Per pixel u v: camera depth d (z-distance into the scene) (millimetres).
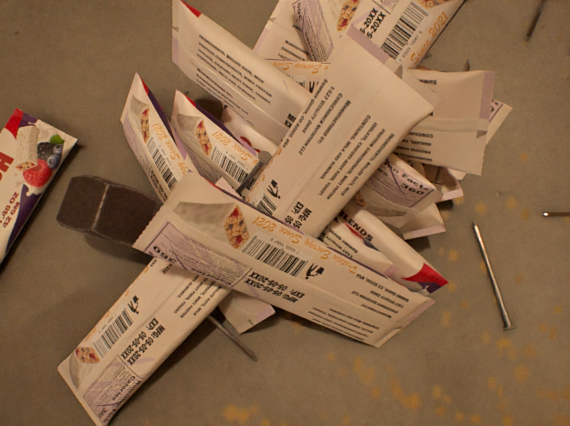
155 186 256
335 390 251
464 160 191
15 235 258
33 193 258
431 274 222
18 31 288
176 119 254
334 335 256
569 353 254
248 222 178
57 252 265
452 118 182
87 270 263
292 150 197
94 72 283
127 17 289
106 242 266
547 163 271
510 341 255
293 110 202
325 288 206
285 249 189
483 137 183
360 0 224
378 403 250
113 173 272
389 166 195
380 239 226
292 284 200
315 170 194
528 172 271
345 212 230
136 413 250
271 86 200
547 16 287
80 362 240
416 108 165
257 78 201
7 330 258
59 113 279
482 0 289
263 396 251
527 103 278
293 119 205
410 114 166
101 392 236
